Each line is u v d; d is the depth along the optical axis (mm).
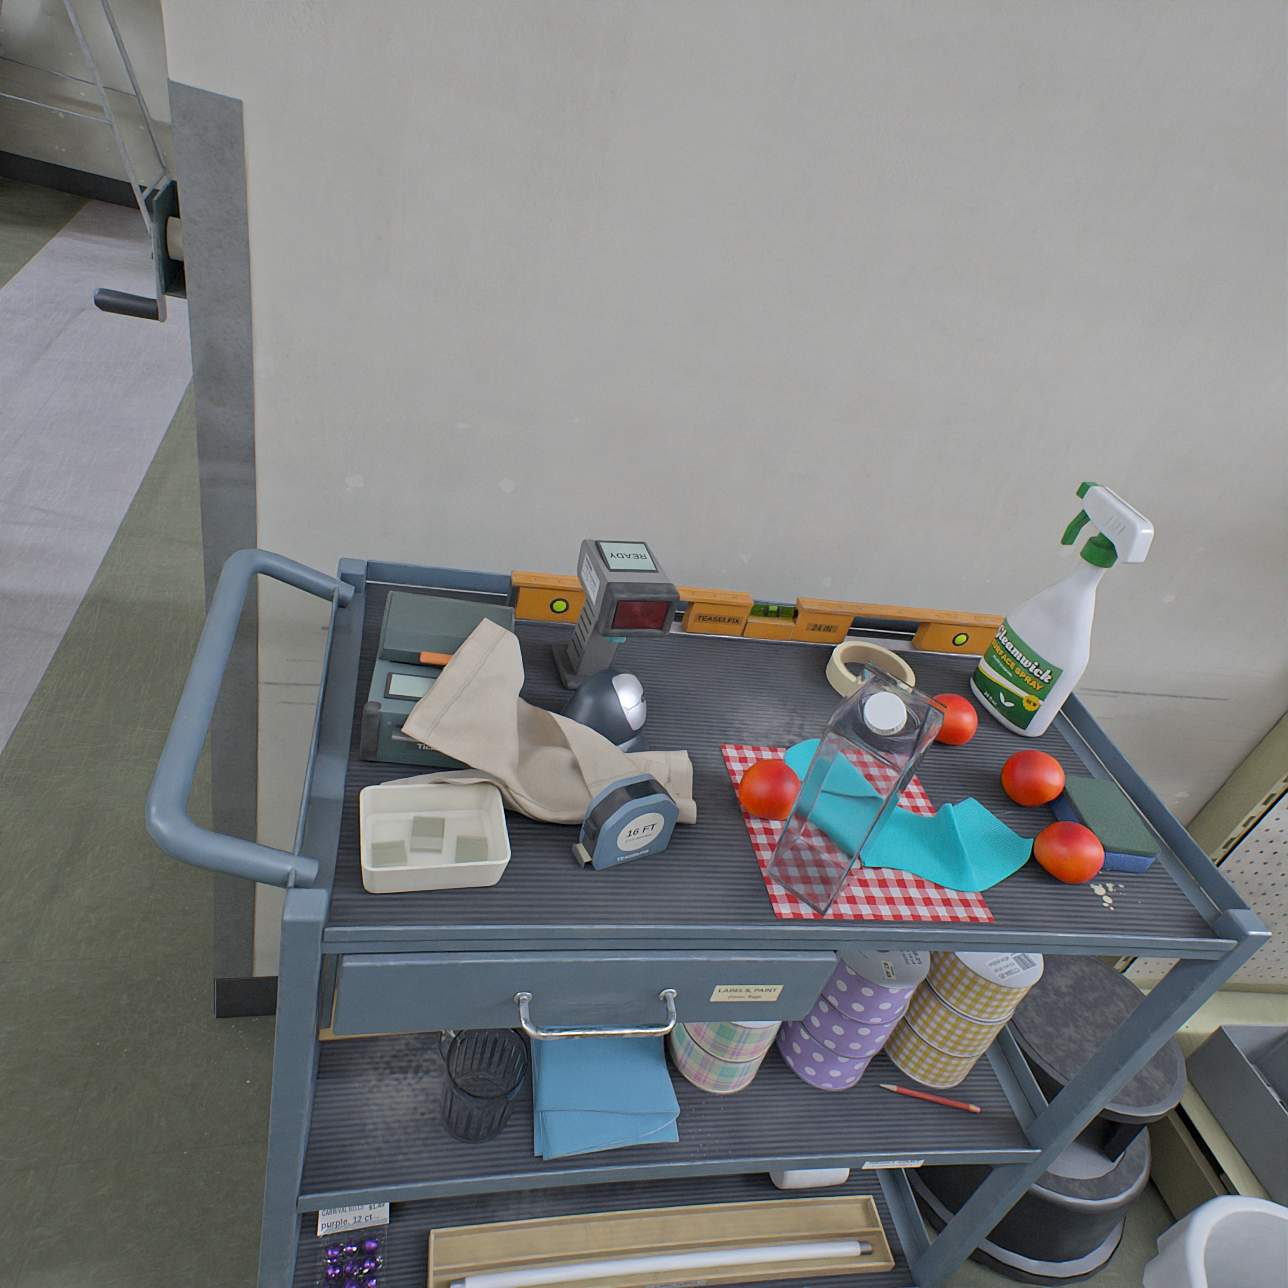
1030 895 892
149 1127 1401
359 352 935
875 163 910
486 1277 1194
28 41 3894
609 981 773
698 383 1011
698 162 882
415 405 976
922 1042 1124
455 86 818
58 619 2159
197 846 670
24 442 2670
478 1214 1260
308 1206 915
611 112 847
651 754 901
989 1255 1506
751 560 1164
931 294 996
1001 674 1092
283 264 879
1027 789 962
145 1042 1487
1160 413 1133
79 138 4086
